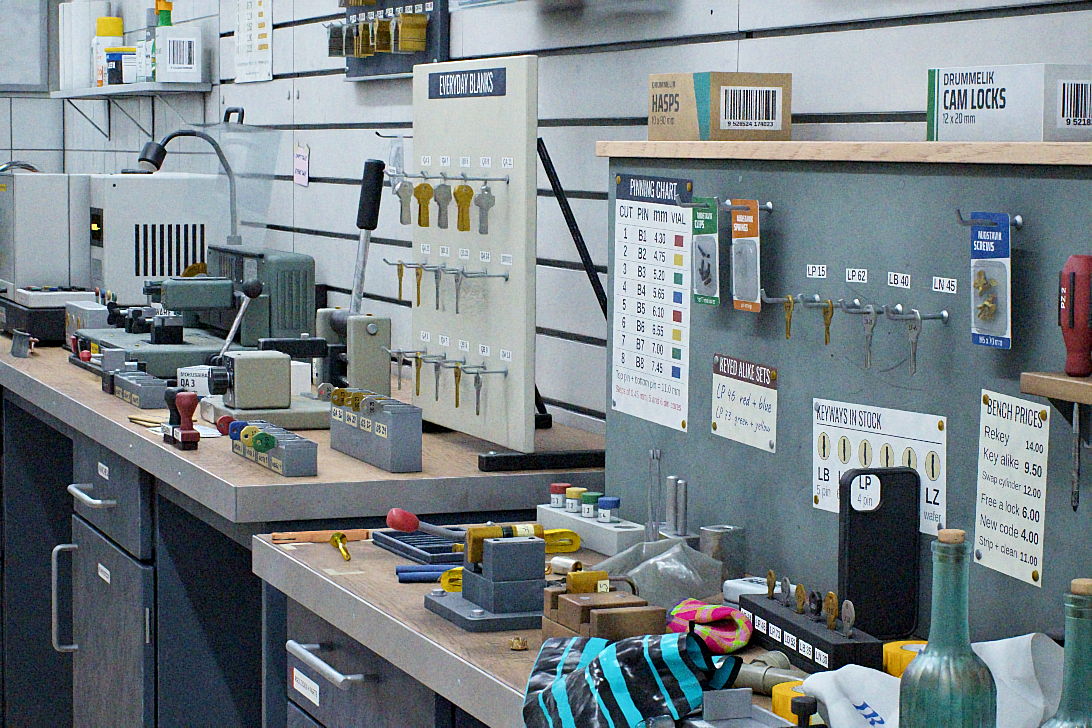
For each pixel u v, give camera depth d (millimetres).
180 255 4831
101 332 4352
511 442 3042
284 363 3394
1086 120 2062
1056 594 1990
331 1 4568
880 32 2634
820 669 2020
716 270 2519
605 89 3349
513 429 3034
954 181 2125
